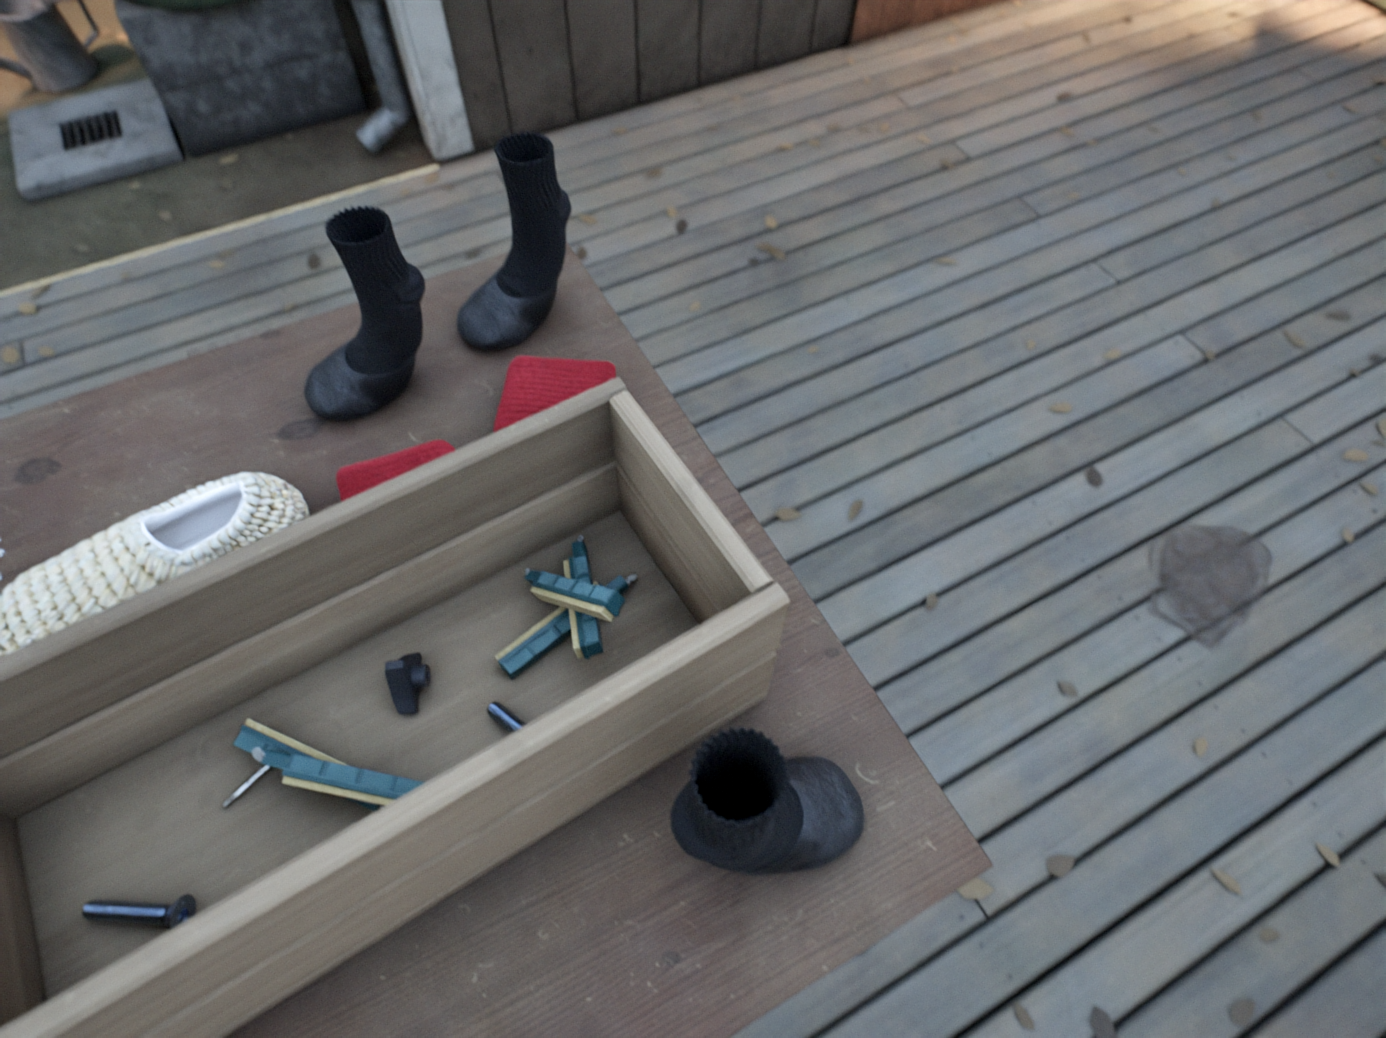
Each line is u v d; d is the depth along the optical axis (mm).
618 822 596
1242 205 2225
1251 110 2497
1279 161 2335
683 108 2467
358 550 555
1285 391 1855
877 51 2656
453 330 871
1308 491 1702
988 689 1486
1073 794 1360
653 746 560
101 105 2390
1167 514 1668
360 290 711
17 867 538
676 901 567
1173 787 1367
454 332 869
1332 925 1254
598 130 2402
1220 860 1305
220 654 558
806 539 1631
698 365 1889
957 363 1896
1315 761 1392
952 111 2467
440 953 549
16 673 470
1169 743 1408
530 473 598
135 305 1998
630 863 580
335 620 597
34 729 510
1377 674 1480
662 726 539
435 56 2072
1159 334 1952
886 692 1456
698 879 575
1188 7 2826
